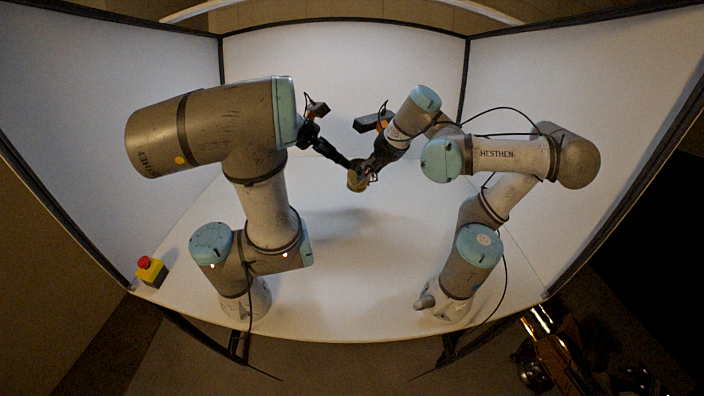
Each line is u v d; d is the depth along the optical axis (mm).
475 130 812
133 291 317
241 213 656
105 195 282
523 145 213
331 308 403
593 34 195
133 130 102
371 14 787
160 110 113
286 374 845
